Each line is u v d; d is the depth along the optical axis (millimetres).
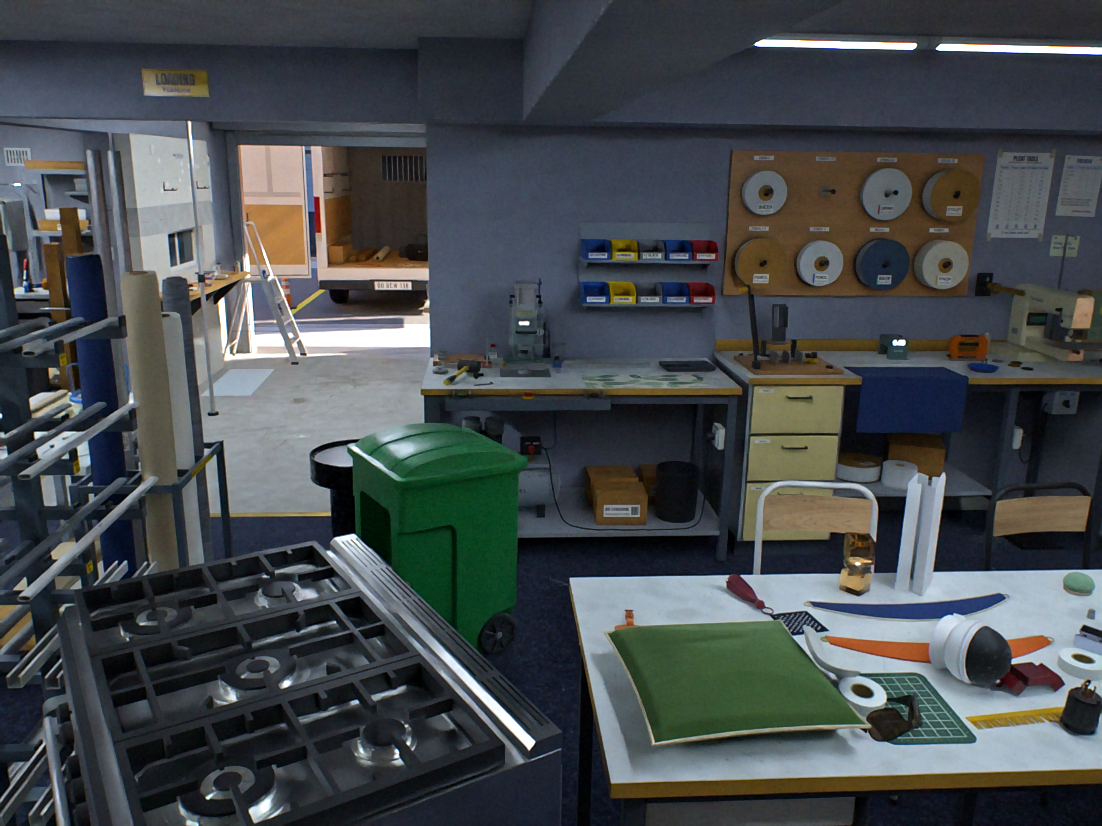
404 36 3792
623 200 4431
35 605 2380
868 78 3948
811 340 4654
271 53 4156
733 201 4437
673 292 4533
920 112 4000
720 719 1589
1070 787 1631
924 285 4609
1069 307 4167
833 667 1738
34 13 3345
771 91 3937
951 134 4447
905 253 4446
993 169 4506
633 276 4513
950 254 4461
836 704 1638
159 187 6658
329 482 4204
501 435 4300
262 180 10849
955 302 4674
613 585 2258
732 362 4359
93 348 2615
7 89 4126
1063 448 4690
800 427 4132
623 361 4543
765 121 3968
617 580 2286
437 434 3370
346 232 13305
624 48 1590
